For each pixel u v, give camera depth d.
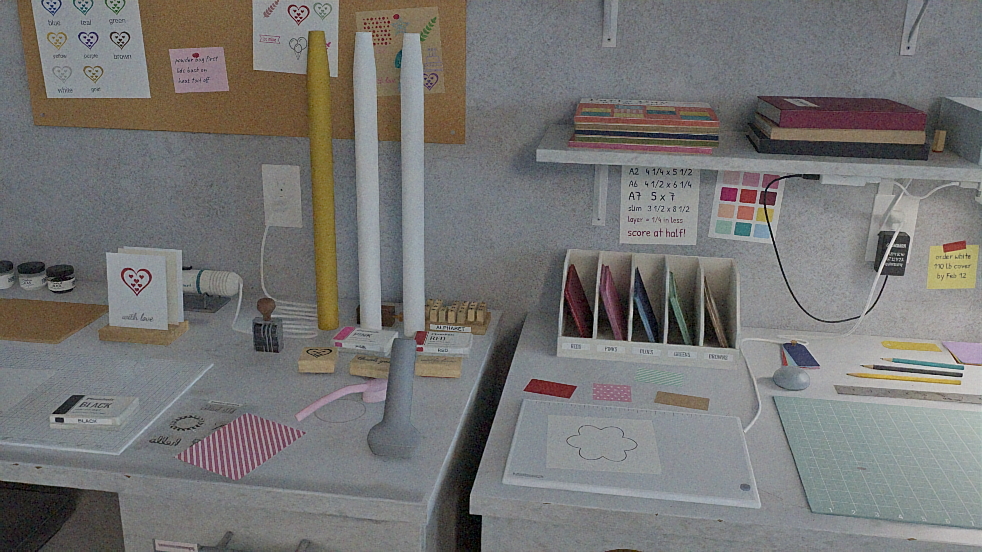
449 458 1.163
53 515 1.537
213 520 1.108
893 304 1.534
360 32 1.378
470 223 1.603
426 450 1.154
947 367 1.426
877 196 1.478
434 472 1.103
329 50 1.533
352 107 1.558
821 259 1.529
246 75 1.569
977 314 1.518
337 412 1.249
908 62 1.414
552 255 1.598
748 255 1.546
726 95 1.470
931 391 1.346
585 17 1.466
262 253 1.606
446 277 1.642
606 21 1.459
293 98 1.569
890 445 1.181
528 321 1.590
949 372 1.397
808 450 1.165
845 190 1.488
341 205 1.629
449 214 1.604
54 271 1.667
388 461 1.126
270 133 1.595
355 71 1.392
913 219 1.481
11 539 1.459
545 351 1.464
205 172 1.649
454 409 1.264
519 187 1.570
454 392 1.315
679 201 1.534
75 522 1.945
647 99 1.491
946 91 1.418
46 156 1.688
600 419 1.225
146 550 1.138
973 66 1.402
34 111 1.650
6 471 1.110
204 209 1.672
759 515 1.027
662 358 1.419
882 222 1.475
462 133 1.543
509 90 1.521
